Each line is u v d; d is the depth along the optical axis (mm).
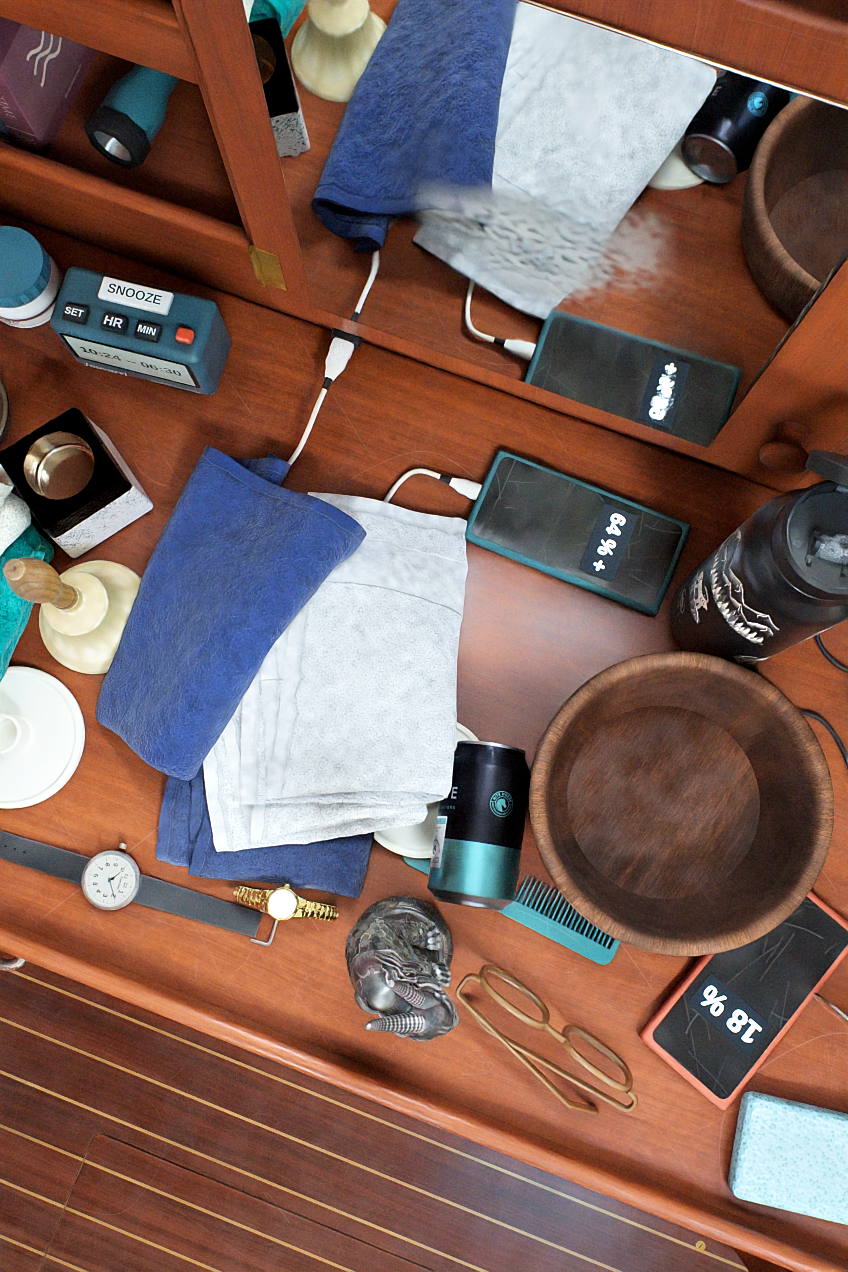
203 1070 1492
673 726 759
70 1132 1480
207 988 740
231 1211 1462
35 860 752
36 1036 1501
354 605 740
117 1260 1453
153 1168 1472
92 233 815
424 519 786
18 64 717
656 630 780
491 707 771
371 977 547
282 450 803
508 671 775
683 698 752
